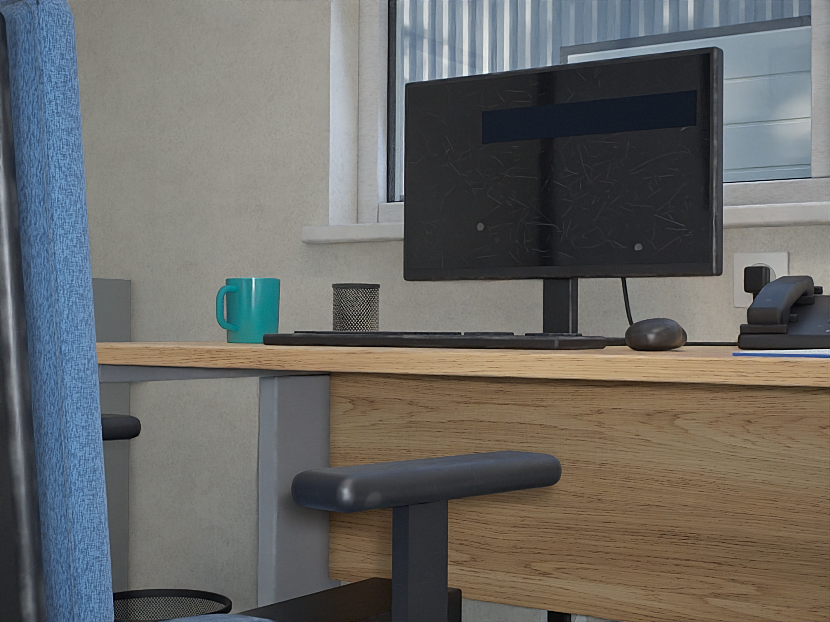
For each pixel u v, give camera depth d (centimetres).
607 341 189.5
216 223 262.1
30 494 80.2
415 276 210.9
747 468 183.7
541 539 201.7
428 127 209.8
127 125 276.6
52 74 79.8
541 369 134.1
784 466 180.7
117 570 268.9
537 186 198.6
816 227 195.0
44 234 80.8
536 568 202.1
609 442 195.6
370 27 252.0
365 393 220.8
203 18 264.9
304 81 250.0
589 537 197.2
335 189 247.8
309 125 249.2
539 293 220.9
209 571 261.8
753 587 182.9
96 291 264.4
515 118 200.8
